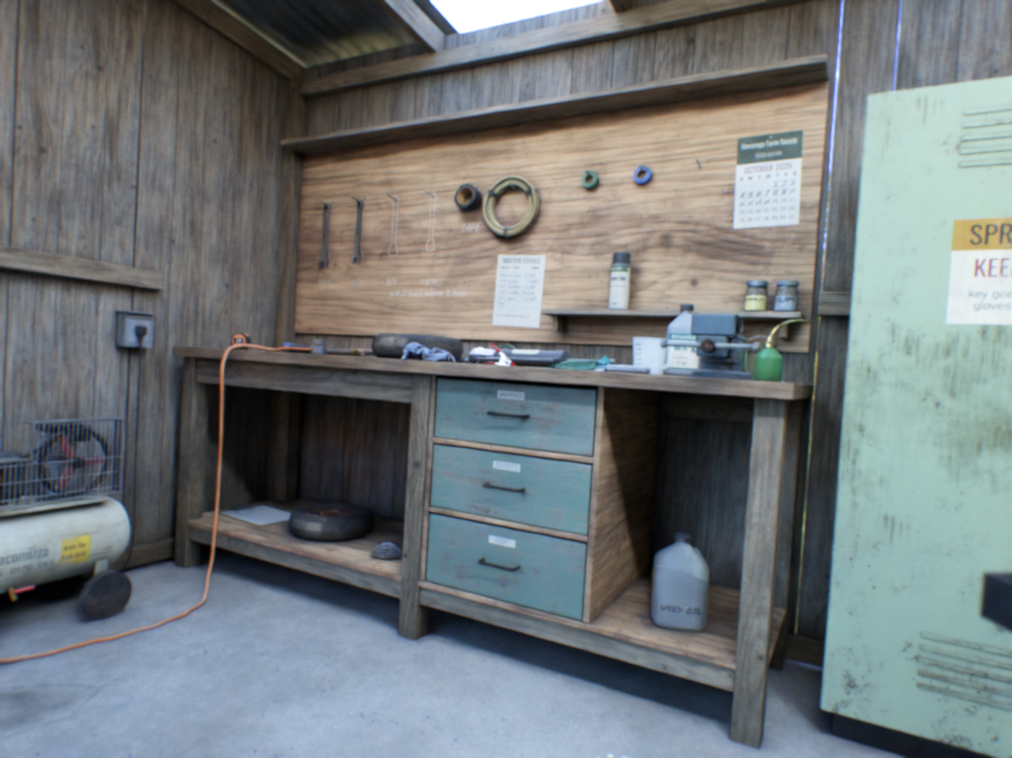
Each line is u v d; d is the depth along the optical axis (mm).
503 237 2620
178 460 2767
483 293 2664
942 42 1927
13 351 2204
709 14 2212
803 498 2102
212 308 2860
